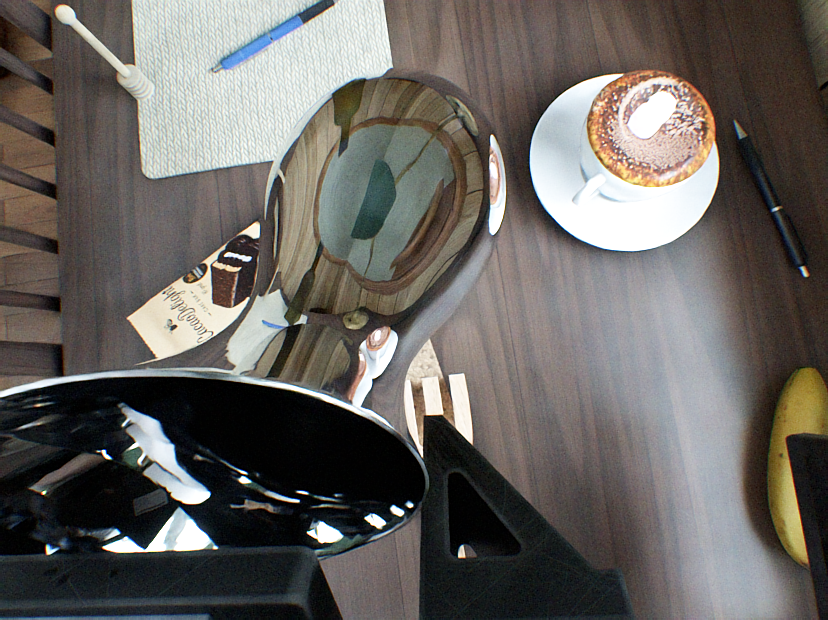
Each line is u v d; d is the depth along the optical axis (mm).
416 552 429
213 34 501
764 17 478
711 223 454
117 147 494
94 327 470
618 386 439
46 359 467
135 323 435
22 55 1367
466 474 106
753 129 463
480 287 457
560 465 432
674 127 393
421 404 441
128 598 66
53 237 1290
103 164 492
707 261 449
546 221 462
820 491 304
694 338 441
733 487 422
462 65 487
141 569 69
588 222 448
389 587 426
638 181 384
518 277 456
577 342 445
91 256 480
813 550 316
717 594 412
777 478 397
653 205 450
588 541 423
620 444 432
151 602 65
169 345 424
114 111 499
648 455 430
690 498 423
